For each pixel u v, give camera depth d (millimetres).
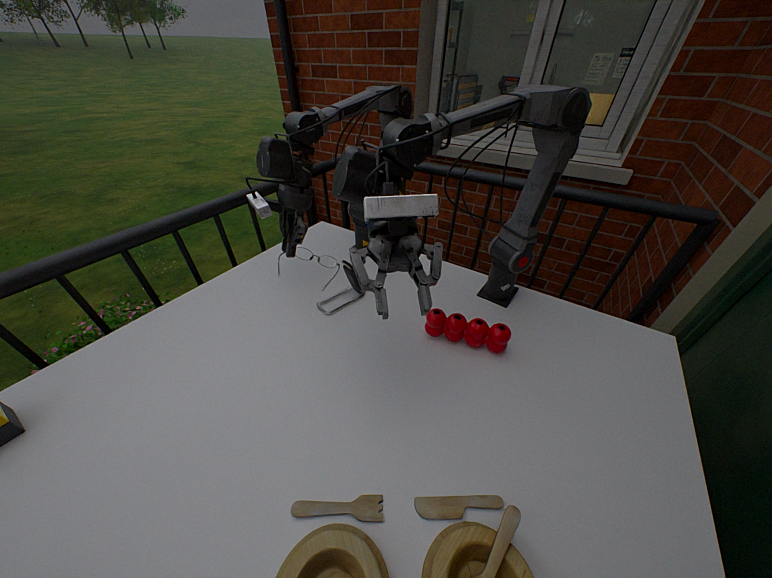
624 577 333
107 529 361
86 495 389
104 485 398
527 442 450
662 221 1192
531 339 618
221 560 340
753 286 728
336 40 1697
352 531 353
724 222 779
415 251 408
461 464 425
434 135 403
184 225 730
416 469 419
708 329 827
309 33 1757
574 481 409
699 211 779
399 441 449
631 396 515
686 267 879
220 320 650
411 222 405
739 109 930
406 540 357
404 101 697
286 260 846
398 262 399
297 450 437
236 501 386
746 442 591
